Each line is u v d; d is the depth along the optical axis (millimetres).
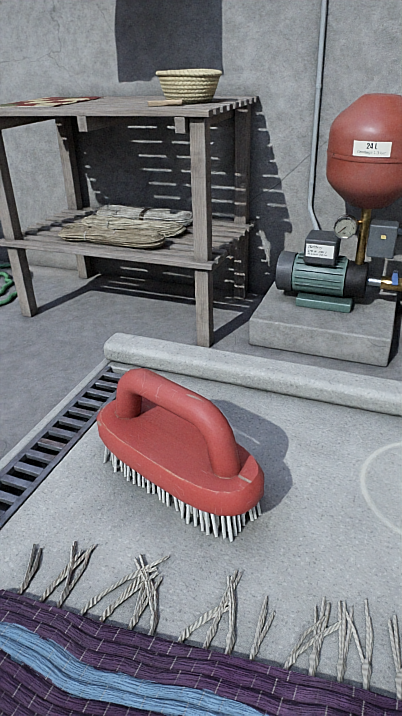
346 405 493
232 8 1556
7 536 372
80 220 1928
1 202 1681
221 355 539
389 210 1688
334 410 493
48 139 2017
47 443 462
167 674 279
